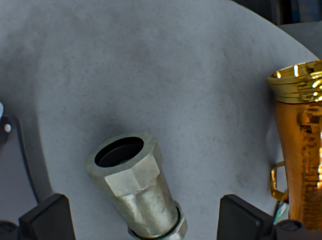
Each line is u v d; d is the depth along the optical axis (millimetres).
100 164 118
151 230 115
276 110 185
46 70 102
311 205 161
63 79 109
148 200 106
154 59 139
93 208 137
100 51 118
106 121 130
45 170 113
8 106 91
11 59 86
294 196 187
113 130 135
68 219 74
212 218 220
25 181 90
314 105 134
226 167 207
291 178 186
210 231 227
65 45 105
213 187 204
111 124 133
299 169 166
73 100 116
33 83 99
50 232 53
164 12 134
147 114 145
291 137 165
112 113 131
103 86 124
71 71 111
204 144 181
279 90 165
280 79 156
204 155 185
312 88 130
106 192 98
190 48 152
